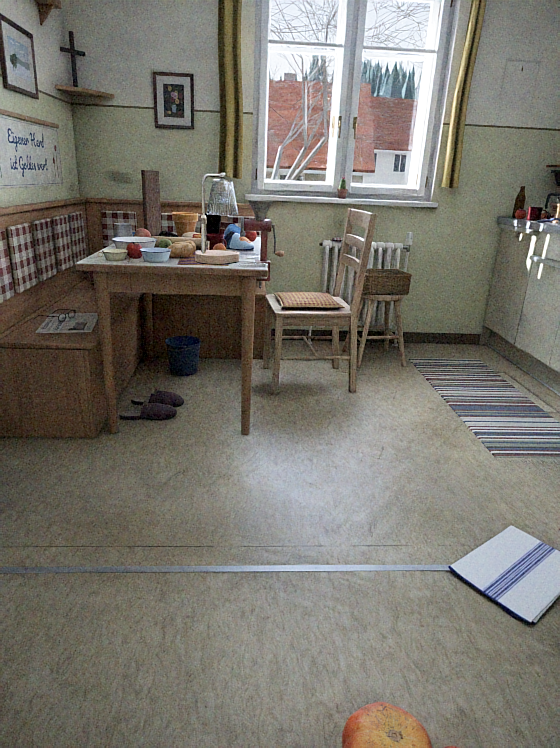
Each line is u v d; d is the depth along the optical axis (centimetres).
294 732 107.5
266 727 108.2
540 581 150.6
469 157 328.8
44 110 265.8
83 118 308.8
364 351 349.3
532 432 243.0
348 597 142.9
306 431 235.4
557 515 183.0
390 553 160.5
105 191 324.4
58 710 109.7
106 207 324.1
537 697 117.2
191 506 178.8
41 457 204.7
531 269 309.2
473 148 327.0
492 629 134.7
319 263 348.5
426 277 356.1
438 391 286.4
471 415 258.0
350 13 300.5
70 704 111.1
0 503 175.9
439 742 106.8
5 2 221.3
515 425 249.3
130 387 274.5
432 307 364.4
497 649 128.9
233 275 197.4
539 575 153.0
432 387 292.9
